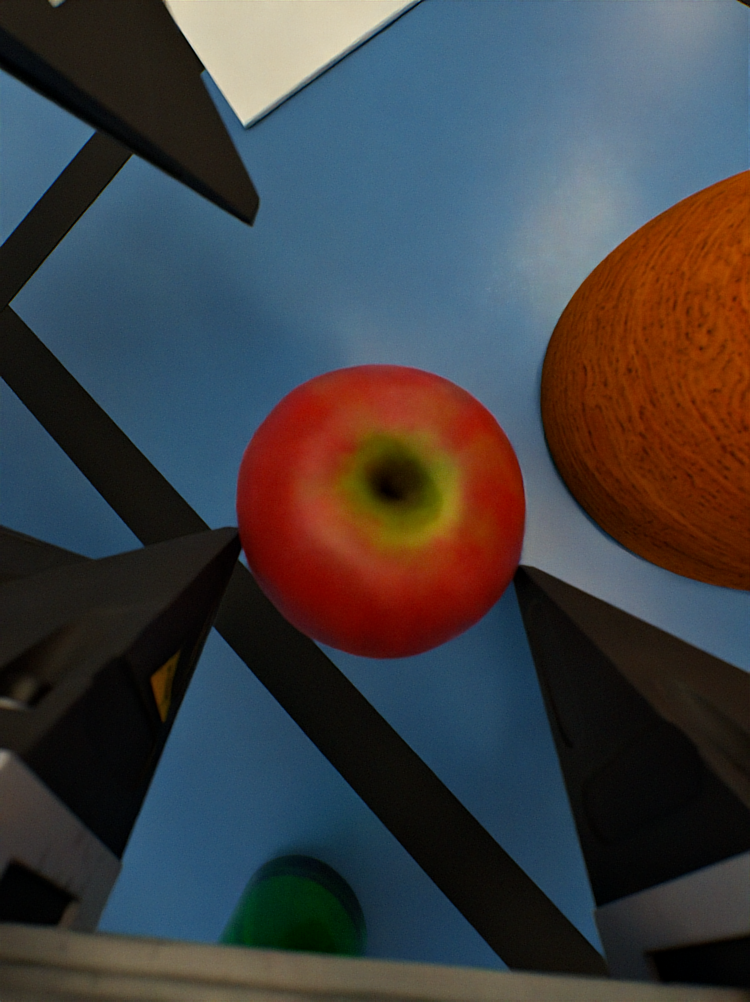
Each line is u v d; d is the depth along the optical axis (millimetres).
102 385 154
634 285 94
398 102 142
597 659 65
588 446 104
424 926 119
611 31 131
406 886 121
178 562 74
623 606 117
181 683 71
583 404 103
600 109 129
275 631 134
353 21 145
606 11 132
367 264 139
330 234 143
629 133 127
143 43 51
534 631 88
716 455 82
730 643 111
